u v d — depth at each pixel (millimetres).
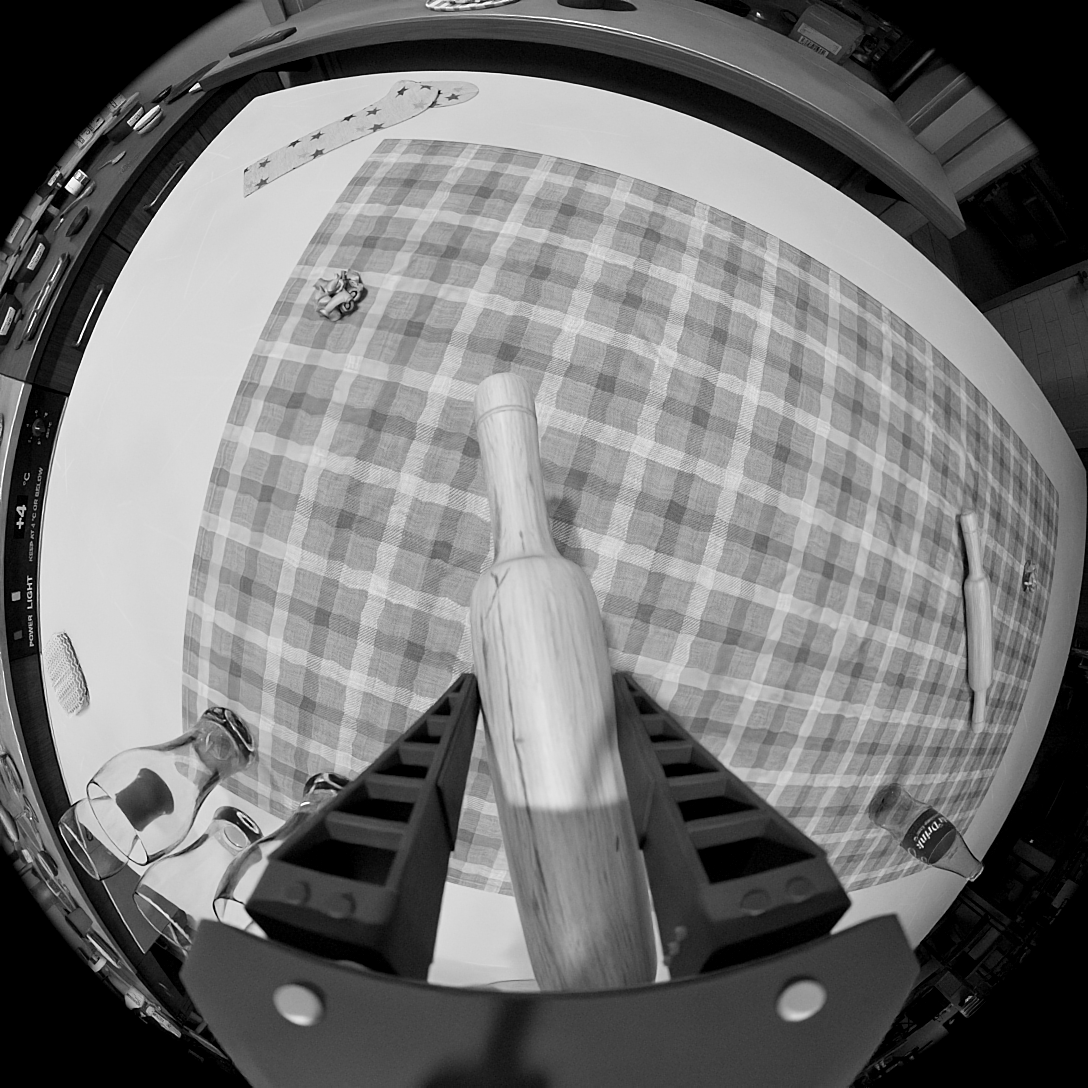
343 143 318
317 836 61
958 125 175
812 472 365
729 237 353
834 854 388
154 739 326
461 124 330
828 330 364
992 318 1103
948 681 392
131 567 321
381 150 324
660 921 64
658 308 351
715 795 80
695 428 356
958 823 416
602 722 123
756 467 361
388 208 329
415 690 347
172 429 321
